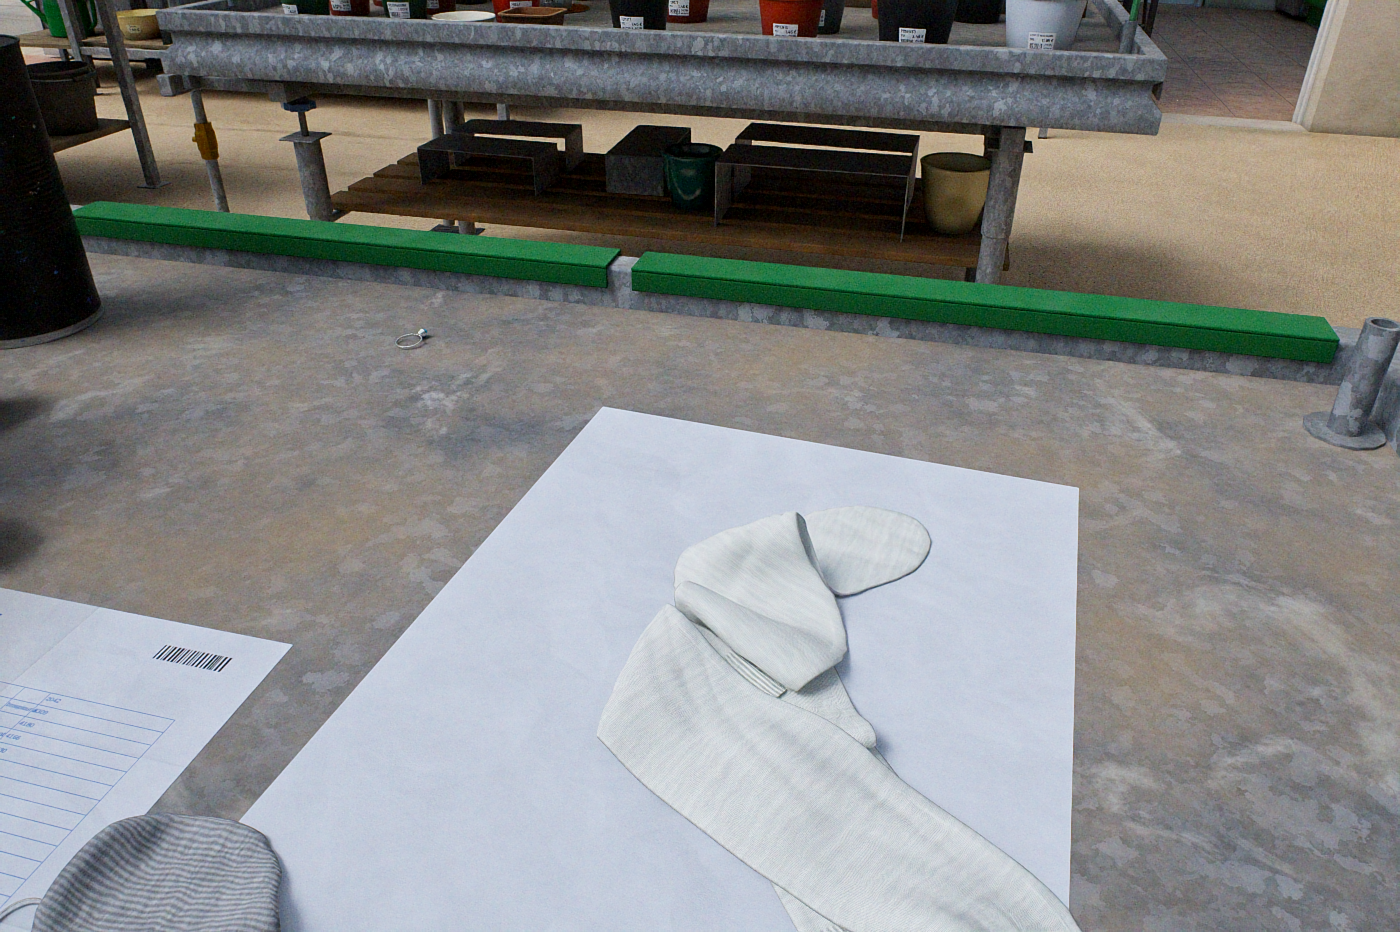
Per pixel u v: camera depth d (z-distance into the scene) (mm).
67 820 373
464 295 814
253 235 837
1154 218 3302
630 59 1822
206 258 866
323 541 525
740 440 618
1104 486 578
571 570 506
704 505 557
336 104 4632
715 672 431
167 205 3322
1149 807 384
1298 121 4489
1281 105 4838
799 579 480
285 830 371
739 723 407
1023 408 658
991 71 1678
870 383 687
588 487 572
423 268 813
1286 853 366
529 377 689
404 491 567
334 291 819
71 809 377
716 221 2161
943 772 397
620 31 1789
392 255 814
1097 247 3052
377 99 4728
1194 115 4621
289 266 849
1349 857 365
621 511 551
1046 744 410
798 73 1765
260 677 439
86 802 380
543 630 467
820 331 760
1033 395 674
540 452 604
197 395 663
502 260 792
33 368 695
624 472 586
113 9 3222
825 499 563
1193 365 708
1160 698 433
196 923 331
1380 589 499
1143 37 1790
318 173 2177
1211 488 577
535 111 4536
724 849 366
